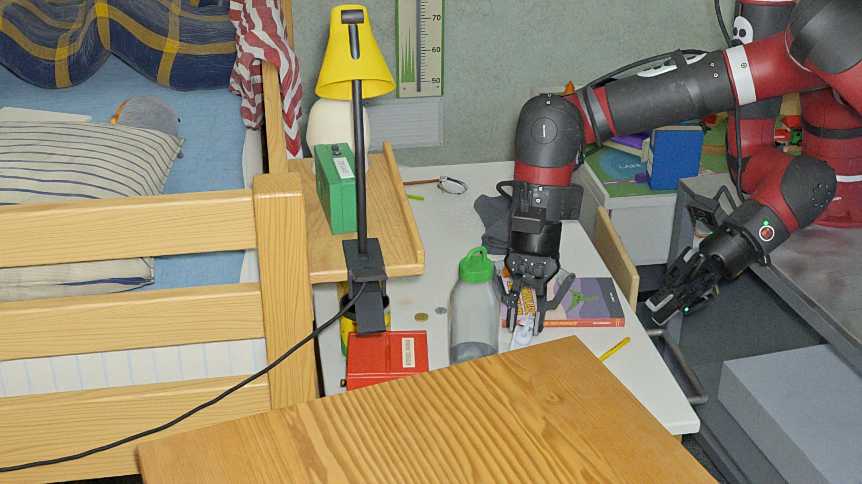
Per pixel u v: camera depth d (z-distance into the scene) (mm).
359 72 1138
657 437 1065
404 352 1458
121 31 1880
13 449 1264
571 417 1092
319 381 2183
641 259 2816
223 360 1318
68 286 1253
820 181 1606
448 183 2171
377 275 1164
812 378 2266
